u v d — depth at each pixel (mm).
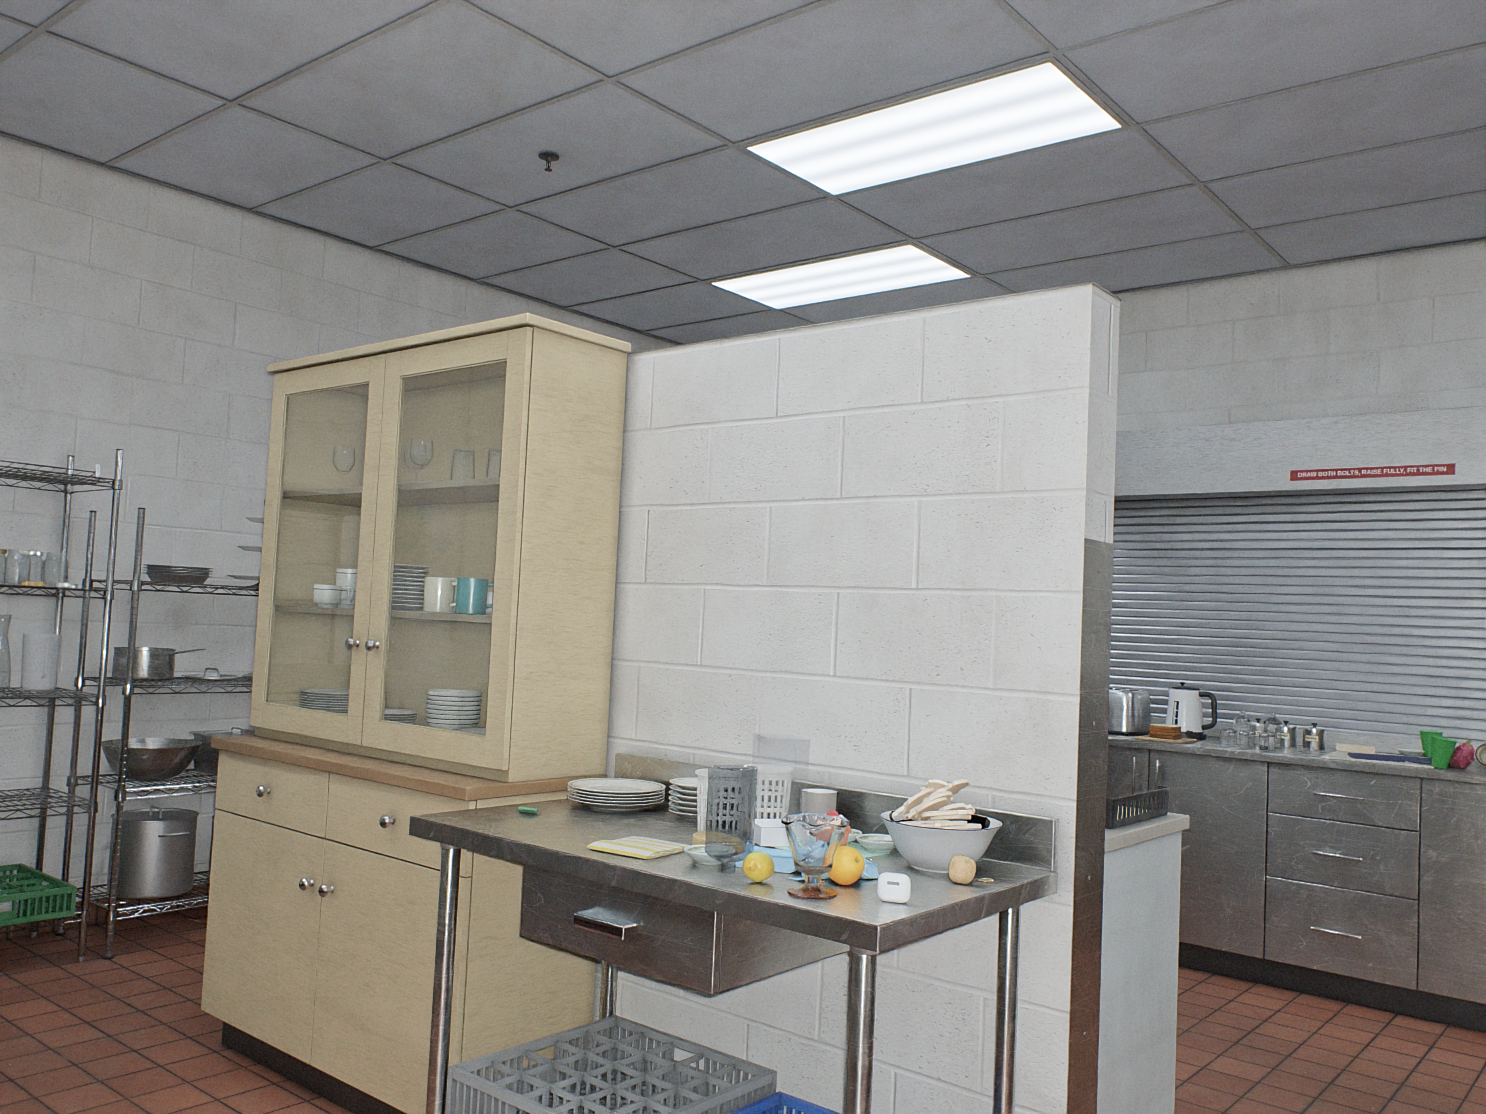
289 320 5351
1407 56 3394
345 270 5568
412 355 3181
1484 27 3219
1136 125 3920
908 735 2532
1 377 4459
